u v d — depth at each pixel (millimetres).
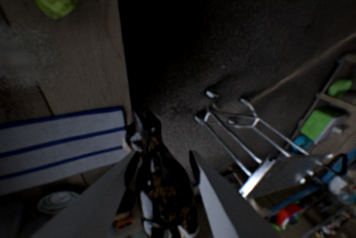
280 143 3014
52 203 435
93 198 53
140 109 1356
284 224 2206
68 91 301
